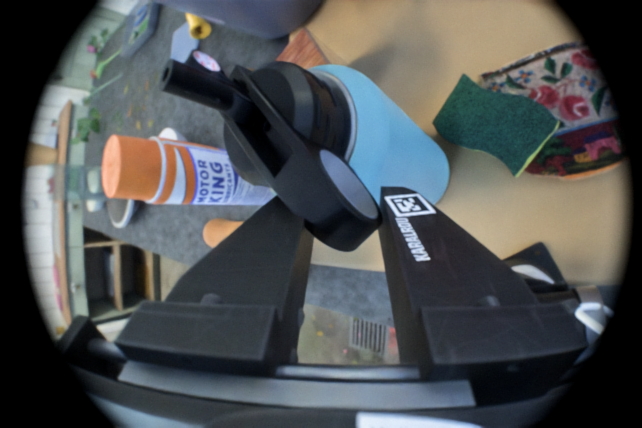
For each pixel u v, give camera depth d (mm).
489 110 255
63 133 1798
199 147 336
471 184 297
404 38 339
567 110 232
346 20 388
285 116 109
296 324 81
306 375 56
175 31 690
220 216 555
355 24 380
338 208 93
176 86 95
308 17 418
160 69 742
